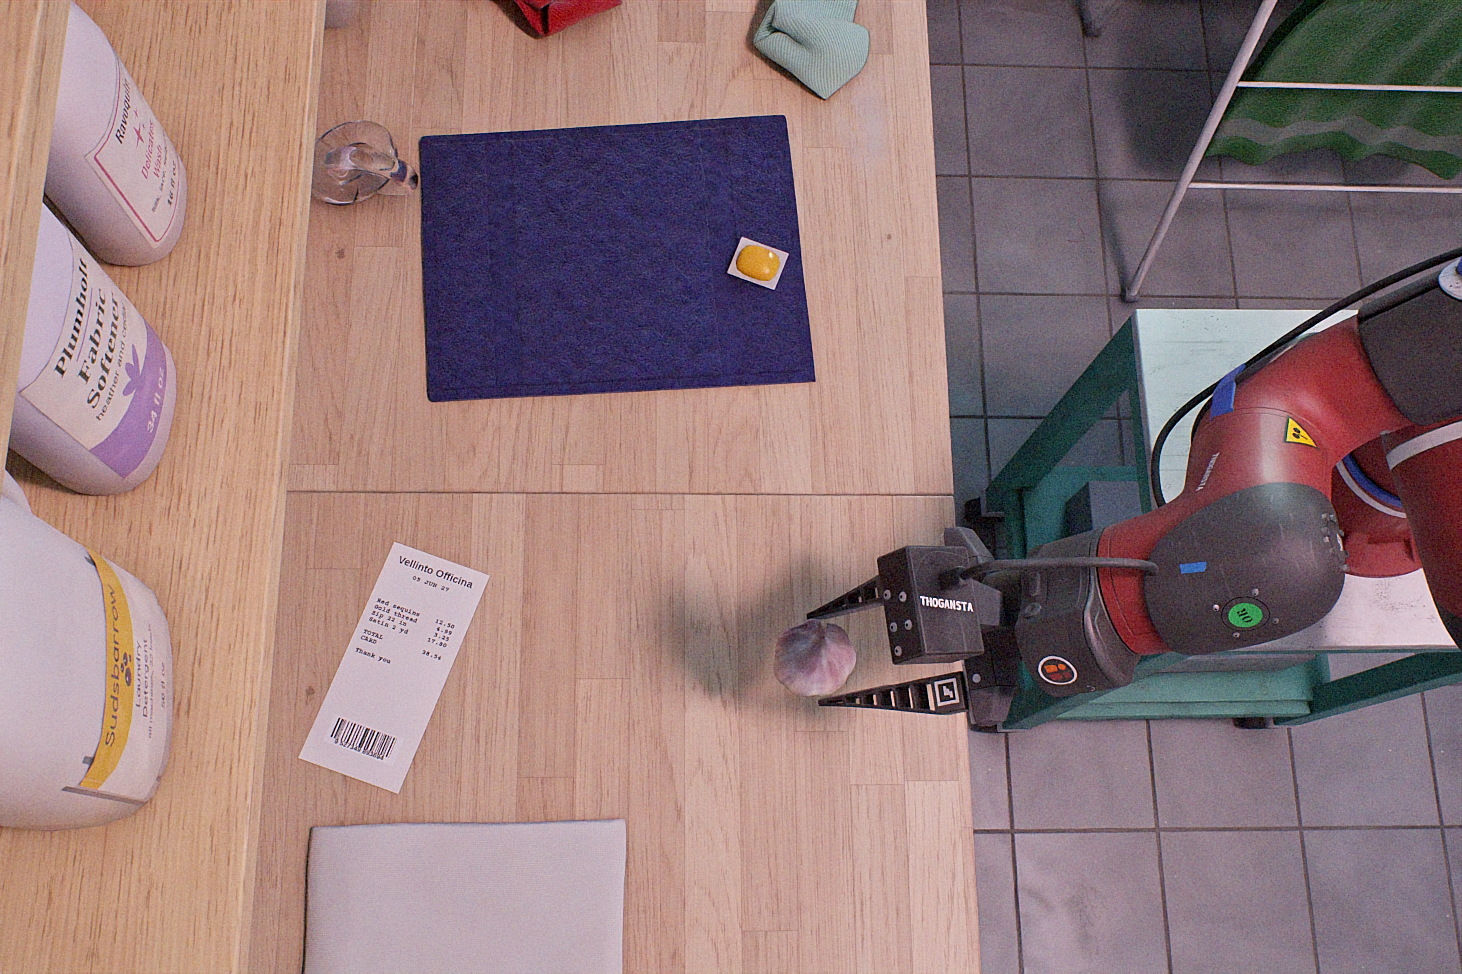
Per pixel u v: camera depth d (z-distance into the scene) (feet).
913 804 3.656
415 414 3.869
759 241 4.067
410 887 3.506
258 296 2.563
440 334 3.925
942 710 3.130
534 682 3.684
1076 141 7.634
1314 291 7.469
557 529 3.803
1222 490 2.785
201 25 2.711
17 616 1.784
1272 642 4.394
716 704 3.697
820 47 4.146
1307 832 6.661
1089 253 7.449
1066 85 7.730
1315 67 6.130
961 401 7.167
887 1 4.338
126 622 2.148
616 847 3.566
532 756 3.630
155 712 2.240
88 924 2.245
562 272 4.002
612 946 3.495
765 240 4.069
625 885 3.555
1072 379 7.240
